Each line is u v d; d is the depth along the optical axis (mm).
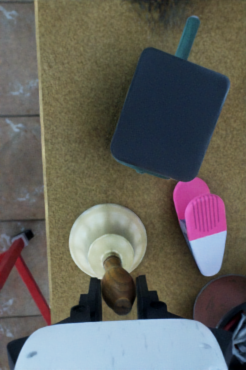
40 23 376
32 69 1218
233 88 401
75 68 385
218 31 391
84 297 272
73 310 246
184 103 274
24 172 1267
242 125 408
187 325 205
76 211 408
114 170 404
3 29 1193
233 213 423
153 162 279
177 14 384
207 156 410
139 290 264
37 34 378
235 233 426
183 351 179
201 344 187
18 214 1287
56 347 188
